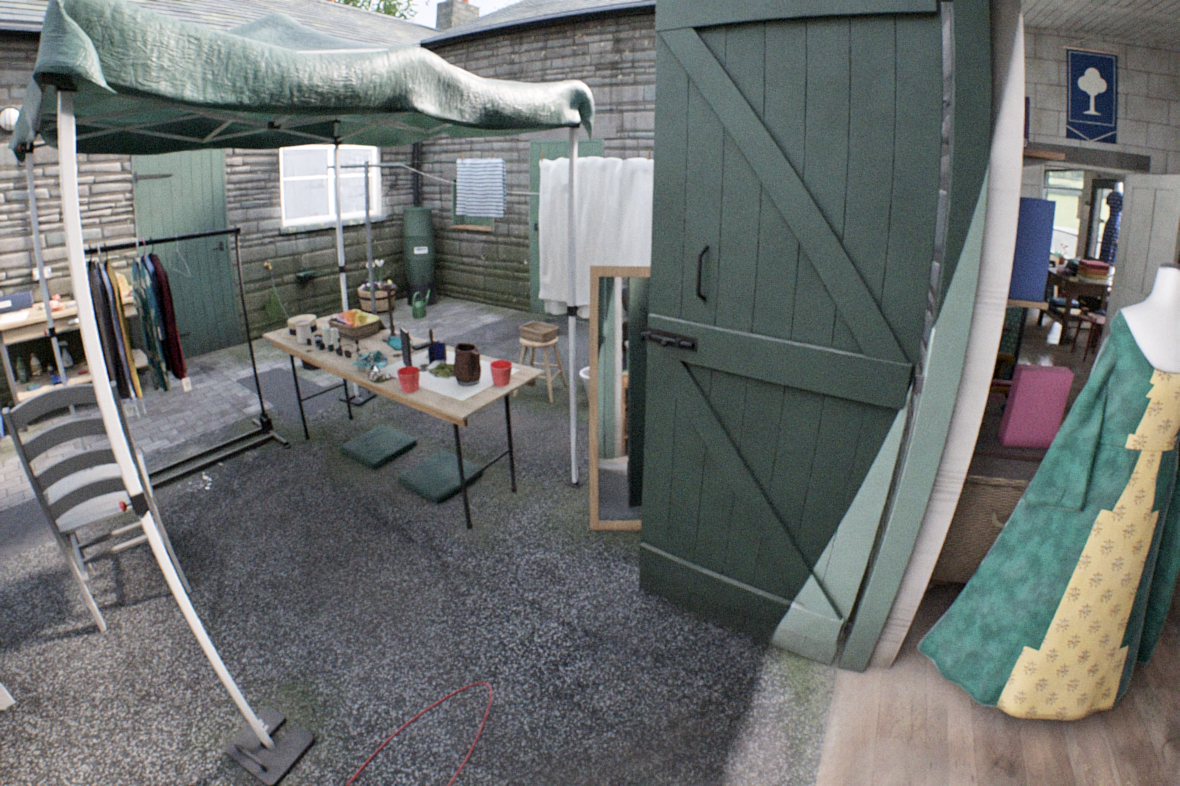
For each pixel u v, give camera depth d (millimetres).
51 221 2545
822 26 1232
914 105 1133
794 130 1325
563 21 5199
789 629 1486
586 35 5201
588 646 1585
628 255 2971
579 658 1525
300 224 4926
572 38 5275
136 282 2056
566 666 1484
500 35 5656
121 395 1761
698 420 1600
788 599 1504
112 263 3067
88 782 580
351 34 6249
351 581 1752
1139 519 932
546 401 3724
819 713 1248
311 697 1160
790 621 1481
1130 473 955
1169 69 2873
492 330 5332
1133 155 3160
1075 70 3278
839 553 1384
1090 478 1032
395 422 3215
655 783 1037
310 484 2380
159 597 1345
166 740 818
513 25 5453
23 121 989
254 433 2750
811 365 1360
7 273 2232
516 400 3712
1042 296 1389
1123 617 918
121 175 3075
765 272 1432
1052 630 999
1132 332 970
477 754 1091
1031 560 1114
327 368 2429
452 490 2473
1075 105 3333
